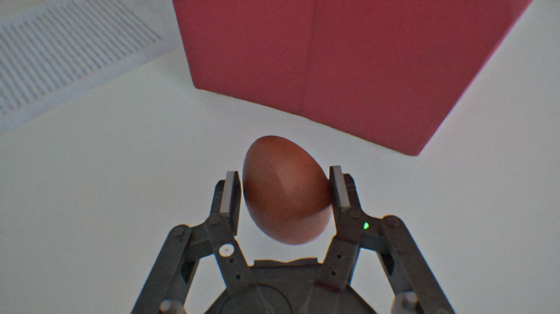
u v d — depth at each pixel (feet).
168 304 0.456
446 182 1.056
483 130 1.185
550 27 1.560
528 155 1.130
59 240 0.903
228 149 1.094
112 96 1.205
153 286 0.479
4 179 1.000
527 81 1.341
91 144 1.083
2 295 0.820
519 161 1.114
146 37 1.398
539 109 1.255
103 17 1.463
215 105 1.200
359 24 0.791
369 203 1.004
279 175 0.641
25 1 1.510
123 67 1.290
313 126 1.163
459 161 1.104
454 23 0.701
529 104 1.267
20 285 0.835
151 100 1.201
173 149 1.085
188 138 1.113
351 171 1.065
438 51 0.762
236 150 1.093
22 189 0.983
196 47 1.043
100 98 1.197
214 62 1.077
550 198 1.038
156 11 1.503
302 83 1.030
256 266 0.499
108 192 0.989
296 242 0.670
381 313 0.832
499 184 1.060
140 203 0.974
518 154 1.131
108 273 0.860
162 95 1.217
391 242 0.510
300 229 0.644
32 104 1.167
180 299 0.520
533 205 1.022
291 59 0.964
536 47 1.469
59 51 1.328
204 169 1.047
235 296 0.434
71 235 0.912
